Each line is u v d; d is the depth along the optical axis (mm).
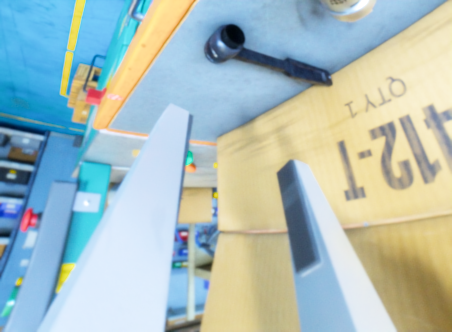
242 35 157
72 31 1487
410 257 117
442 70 148
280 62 188
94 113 536
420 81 157
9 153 2726
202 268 1173
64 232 351
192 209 822
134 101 246
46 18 1388
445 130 134
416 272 110
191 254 1225
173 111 70
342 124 196
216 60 157
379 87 181
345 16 120
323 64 212
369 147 170
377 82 184
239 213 256
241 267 212
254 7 153
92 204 419
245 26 166
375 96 181
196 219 807
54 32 1486
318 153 205
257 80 225
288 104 258
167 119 66
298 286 54
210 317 200
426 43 162
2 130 2636
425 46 162
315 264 53
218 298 208
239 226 248
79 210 402
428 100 149
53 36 1515
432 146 136
